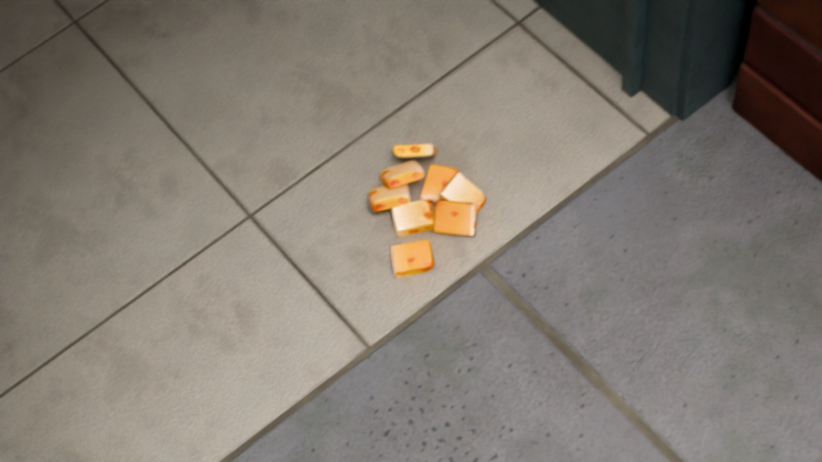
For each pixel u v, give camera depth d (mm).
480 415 881
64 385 935
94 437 913
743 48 963
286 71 1039
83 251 986
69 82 1064
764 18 850
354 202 974
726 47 919
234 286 954
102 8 1097
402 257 933
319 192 982
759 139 952
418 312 926
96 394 928
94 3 1100
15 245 997
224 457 894
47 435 918
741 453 845
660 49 914
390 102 1012
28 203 1013
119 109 1044
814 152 907
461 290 927
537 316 912
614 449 858
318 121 1013
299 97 1026
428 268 930
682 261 915
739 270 906
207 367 926
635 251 923
